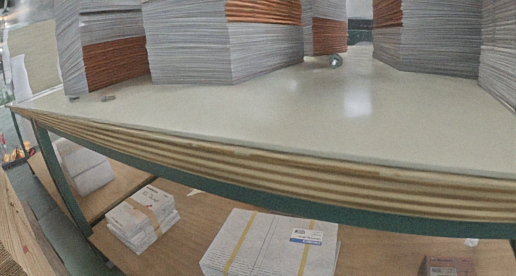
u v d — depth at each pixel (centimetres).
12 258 23.9
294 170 11.3
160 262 66.2
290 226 65.9
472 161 8.1
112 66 44.3
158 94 26.2
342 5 63.5
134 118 17.8
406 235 68.3
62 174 63.4
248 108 17.5
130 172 122.1
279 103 18.1
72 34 35.4
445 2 25.7
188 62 28.7
